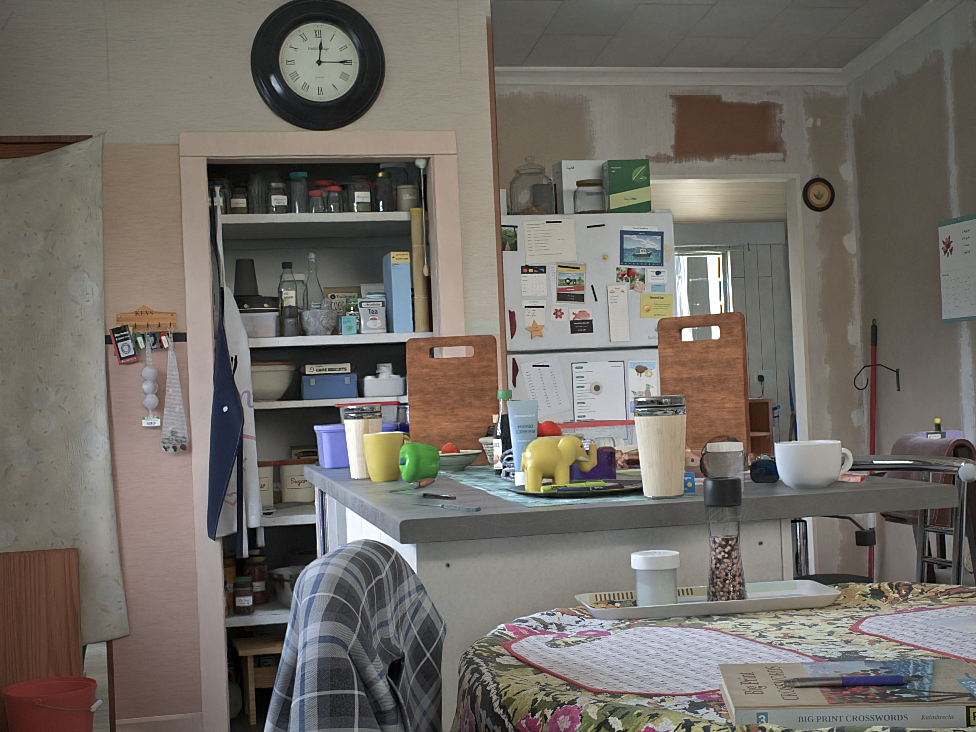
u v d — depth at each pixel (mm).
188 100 4620
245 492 4633
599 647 1859
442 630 1834
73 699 4121
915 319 5731
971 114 5267
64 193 4530
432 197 4791
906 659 1700
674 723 1378
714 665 1706
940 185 5501
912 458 2773
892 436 5957
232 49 4654
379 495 2694
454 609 2205
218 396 4555
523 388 5172
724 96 6100
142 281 4575
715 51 5831
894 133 5838
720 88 6097
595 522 2231
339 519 3597
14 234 4499
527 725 1489
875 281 6050
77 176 4538
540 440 2528
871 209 6059
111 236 4558
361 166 5540
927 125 5579
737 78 6089
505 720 1525
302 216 4878
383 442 3081
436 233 4771
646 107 6024
